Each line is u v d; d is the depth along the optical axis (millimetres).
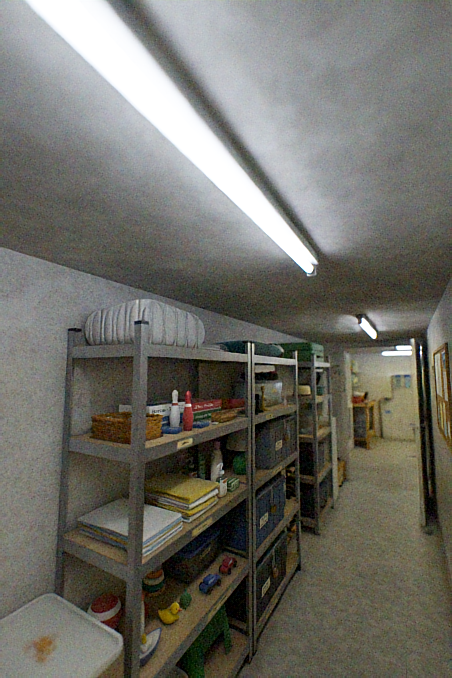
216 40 423
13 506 1124
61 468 1278
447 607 2093
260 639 1841
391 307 2186
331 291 1751
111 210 871
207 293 1799
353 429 6743
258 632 1802
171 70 453
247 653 1677
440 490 2761
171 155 649
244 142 612
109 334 1284
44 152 641
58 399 1287
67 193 788
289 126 572
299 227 973
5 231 1003
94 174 712
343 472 4502
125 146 623
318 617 2007
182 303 2039
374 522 3271
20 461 1151
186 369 2042
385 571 2469
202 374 2198
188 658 1453
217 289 1711
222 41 425
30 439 1185
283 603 2127
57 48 434
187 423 1427
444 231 1000
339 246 1121
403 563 2572
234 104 525
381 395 7559
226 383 2482
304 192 783
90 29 351
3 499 1097
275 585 2082
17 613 1071
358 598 2175
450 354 1653
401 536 2993
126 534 1151
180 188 766
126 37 386
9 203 836
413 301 1998
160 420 1300
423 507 3187
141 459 1084
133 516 1056
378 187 761
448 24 404
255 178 703
